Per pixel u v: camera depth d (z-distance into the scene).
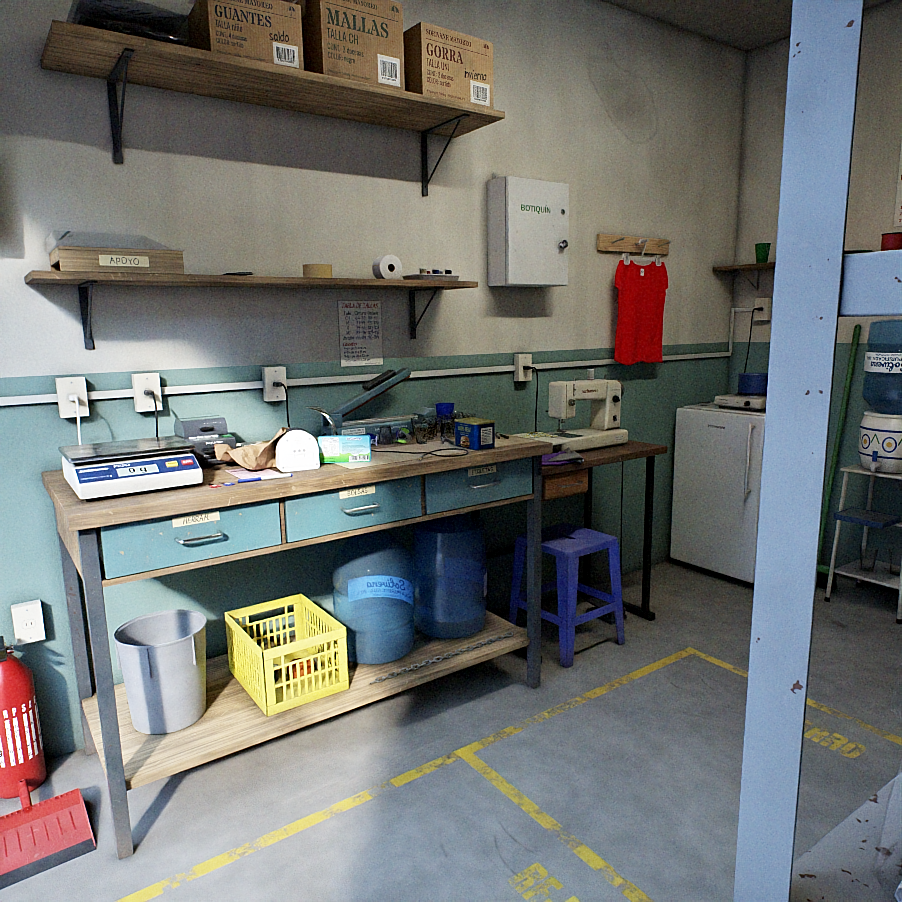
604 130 3.029
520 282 2.711
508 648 2.374
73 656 2.066
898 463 2.885
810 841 1.708
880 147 3.068
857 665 2.567
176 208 2.082
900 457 2.872
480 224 2.723
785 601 0.380
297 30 1.947
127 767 1.749
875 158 3.090
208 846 1.728
